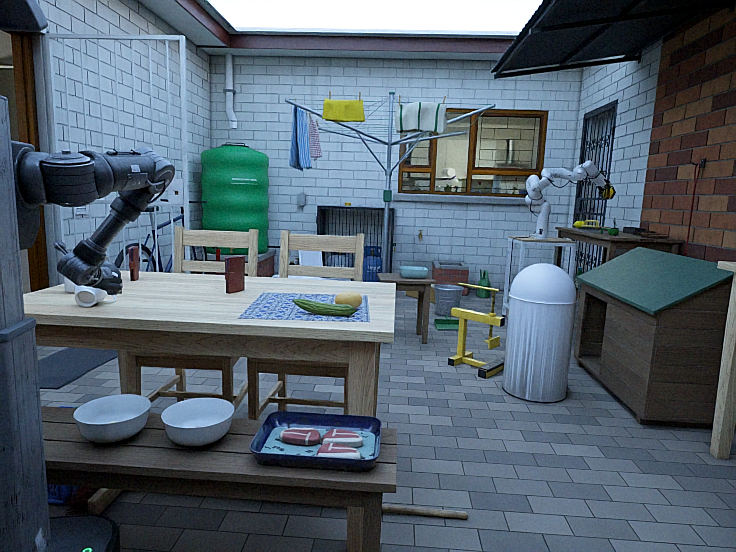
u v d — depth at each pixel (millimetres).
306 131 3881
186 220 3185
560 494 1824
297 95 5678
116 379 2763
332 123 5708
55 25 3163
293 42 5234
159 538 1520
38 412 919
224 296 1656
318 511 1676
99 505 1599
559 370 2630
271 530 1574
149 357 1927
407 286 3572
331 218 5879
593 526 1650
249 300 1609
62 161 943
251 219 5243
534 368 2627
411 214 5809
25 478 871
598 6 2940
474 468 1980
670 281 2479
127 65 4004
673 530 1644
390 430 1300
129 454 1138
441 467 1978
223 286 1828
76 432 1230
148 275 2003
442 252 5857
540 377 2625
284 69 5641
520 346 2660
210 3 4428
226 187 5102
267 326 1312
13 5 916
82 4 3417
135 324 1336
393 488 1059
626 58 4116
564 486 1876
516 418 2449
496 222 5760
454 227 5802
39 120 3209
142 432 1242
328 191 5836
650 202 3844
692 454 2154
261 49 5374
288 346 1384
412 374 3007
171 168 1221
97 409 1250
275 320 1368
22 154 950
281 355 1390
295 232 5934
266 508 1682
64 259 1187
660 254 2884
